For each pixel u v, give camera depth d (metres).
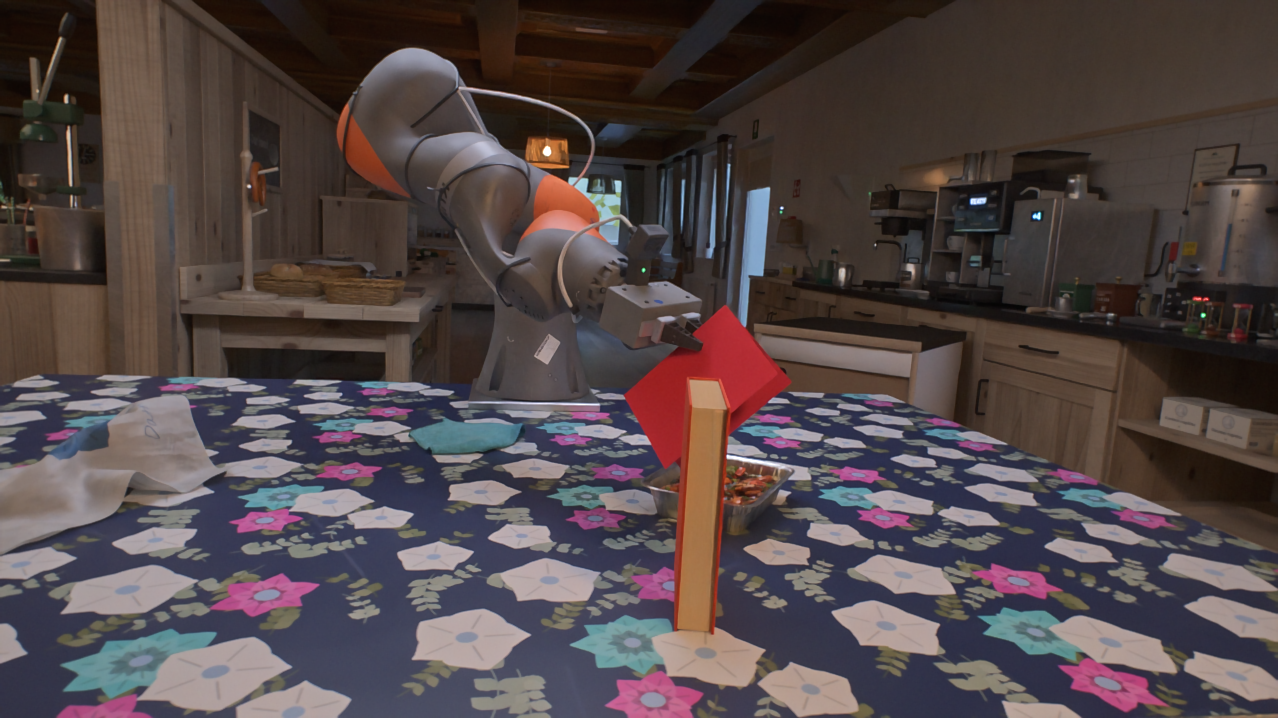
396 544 0.837
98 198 10.751
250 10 6.539
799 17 5.826
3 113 10.425
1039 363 2.669
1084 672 0.656
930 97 4.540
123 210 2.066
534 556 0.825
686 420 0.707
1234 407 2.186
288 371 3.332
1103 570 0.881
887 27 5.073
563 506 0.986
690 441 0.661
